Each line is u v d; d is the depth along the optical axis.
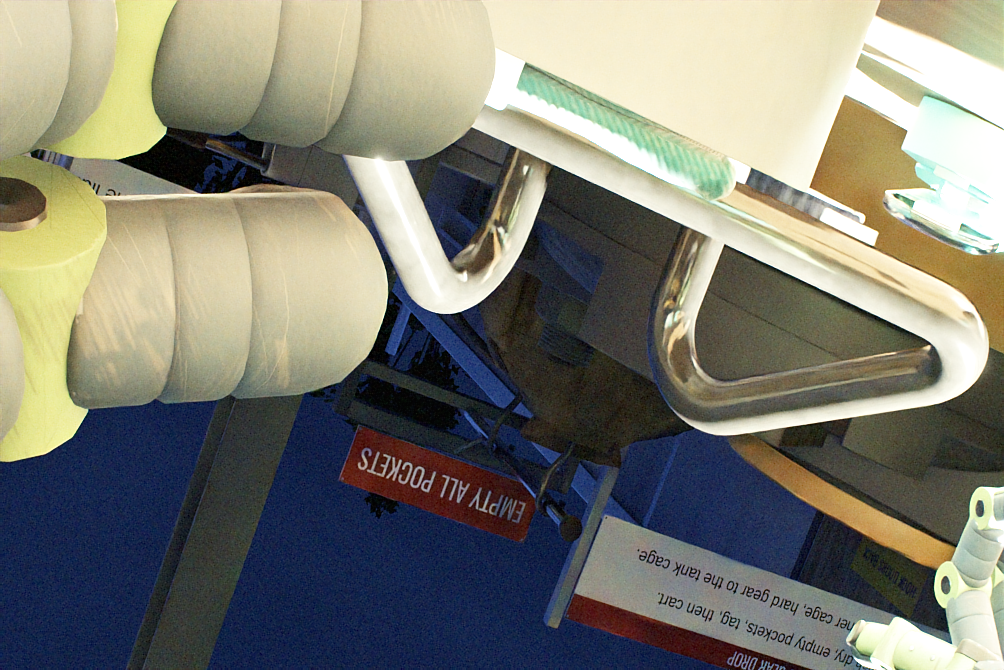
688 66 0.182
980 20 0.366
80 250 0.114
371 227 11.892
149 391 0.122
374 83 0.120
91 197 0.120
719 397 1.010
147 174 3.699
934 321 0.878
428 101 0.122
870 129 2.065
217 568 4.091
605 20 0.176
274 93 0.118
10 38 0.101
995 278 2.095
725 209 0.856
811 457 2.301
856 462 2.273
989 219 0.696
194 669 4.139
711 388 1.017
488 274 1.018
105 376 0.119
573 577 4.294
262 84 0.118
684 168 0.532
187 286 0.119
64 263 0.113
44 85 0.105
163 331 0.119
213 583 4.097
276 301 0.122
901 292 0.872
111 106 0.114
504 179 1.023
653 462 7.596
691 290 1.040
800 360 2.103
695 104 0.184
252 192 0.132
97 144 0.116
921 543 2.263
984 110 0.572
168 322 0.119
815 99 0.201
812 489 2.310
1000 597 0.642
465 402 4.078
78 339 0.117
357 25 0.119
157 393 0.123
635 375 3.505
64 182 0.120
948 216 0.614
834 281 0.870
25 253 0.112
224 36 0.115
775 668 4.565
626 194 0.857
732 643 4.498
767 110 0.192
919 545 2.264
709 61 0.183
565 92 0.521
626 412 3.533
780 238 0.861
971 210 0.701
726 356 2.128
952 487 2.214
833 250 0.866
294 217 0.125
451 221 10.571
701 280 1.041
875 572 5.786
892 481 2.250
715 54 0.183
